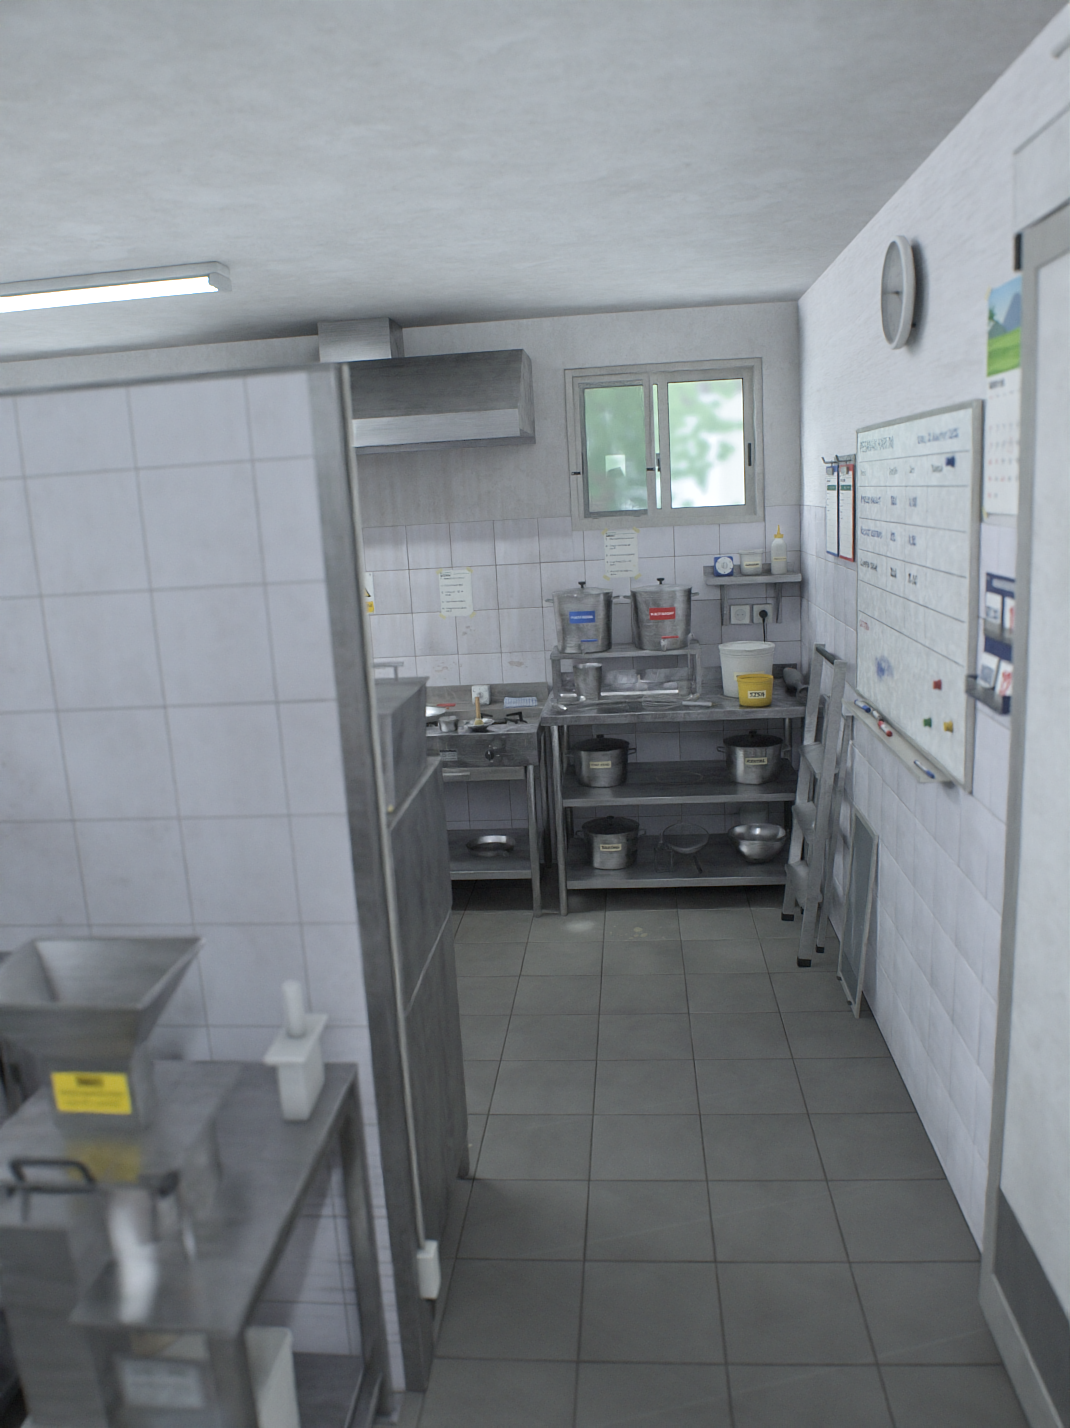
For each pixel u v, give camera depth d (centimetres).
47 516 177.9
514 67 184.7
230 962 192.1
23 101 183.8
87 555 178.7
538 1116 302.2
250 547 175.8
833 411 382.0
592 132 221.7
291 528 174.5
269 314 411.6
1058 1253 175.6
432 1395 207.2
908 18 170.7
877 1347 212.2
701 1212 257.3
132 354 479.0
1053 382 167.4
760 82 197.3
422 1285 206.0
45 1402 138.2
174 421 172.6
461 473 476.8
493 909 457.0
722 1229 250.8
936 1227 246.1
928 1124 280.9
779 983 374.2
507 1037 347.9
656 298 426.3
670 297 425.6
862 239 322.7
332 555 174.7
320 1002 192.1
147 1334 152.7
